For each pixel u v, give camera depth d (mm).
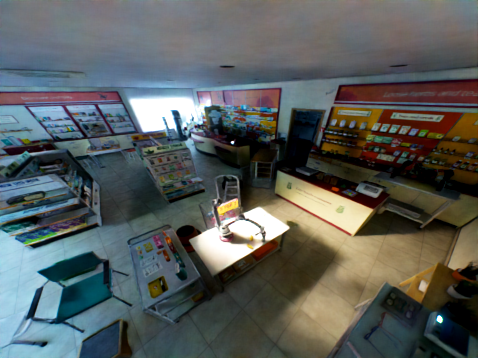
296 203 3459
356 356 1016
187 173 3669
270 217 2291
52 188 2559
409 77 2779
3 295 2009
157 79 3511
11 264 2381
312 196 3018
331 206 2788
